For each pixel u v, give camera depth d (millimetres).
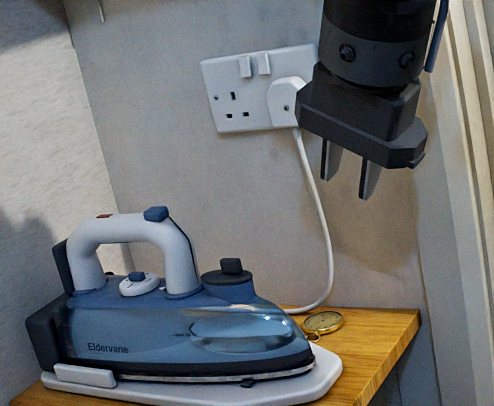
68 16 975
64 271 858
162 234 779
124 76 964
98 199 1017
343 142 685
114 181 1034
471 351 840
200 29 886
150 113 964
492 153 817
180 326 824
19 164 906
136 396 799
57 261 857
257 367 758
